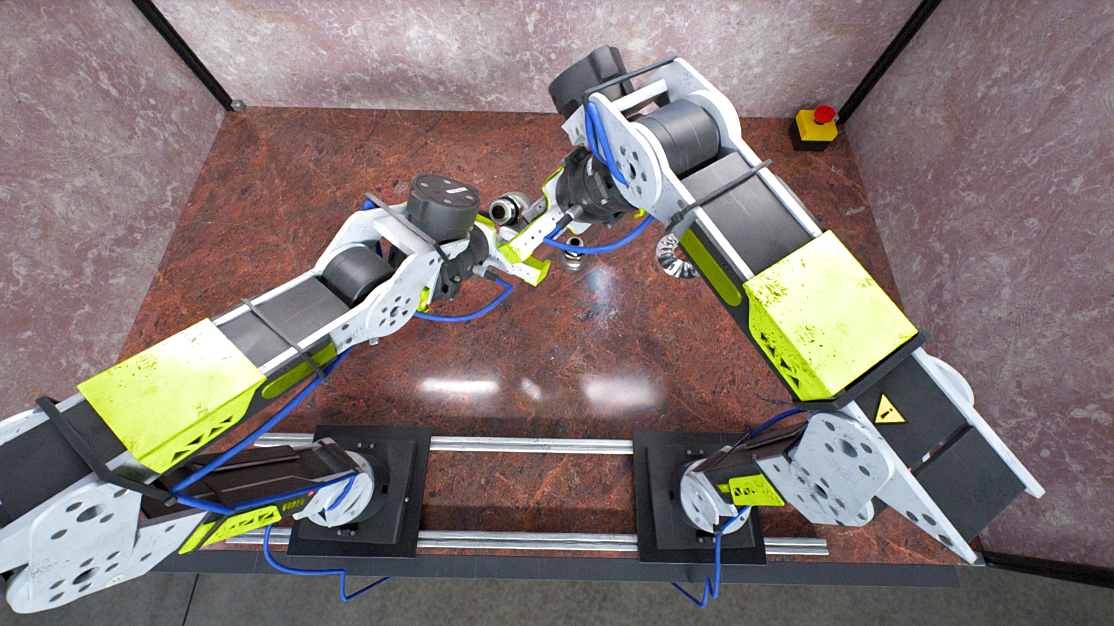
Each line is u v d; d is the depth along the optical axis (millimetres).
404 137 947
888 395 225
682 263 813
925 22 760
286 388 305
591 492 664
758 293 235
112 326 731
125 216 749
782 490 331
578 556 629
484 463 679
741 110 966
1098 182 511
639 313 784
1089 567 497
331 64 879
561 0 756
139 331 761
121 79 738
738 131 272
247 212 864
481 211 540
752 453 410
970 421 223
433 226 362
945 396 227
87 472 233
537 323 774
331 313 325
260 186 890
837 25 787
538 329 770
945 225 712
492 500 658
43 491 225
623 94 319
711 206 254
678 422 707
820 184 906
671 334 769
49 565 234
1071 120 539
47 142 633
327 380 325
